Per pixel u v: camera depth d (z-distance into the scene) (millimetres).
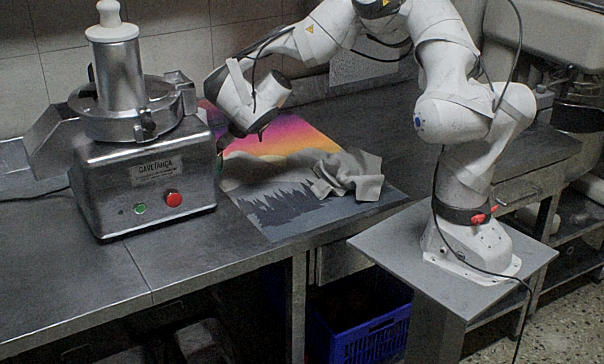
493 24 2316
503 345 2341
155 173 1398
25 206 1569
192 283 1342
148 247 1425
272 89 1455
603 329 2418
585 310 2511
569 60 2073
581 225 2344
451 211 1267
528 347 2333
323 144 1875
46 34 1620
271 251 1422
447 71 1183
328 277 1575
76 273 1342
